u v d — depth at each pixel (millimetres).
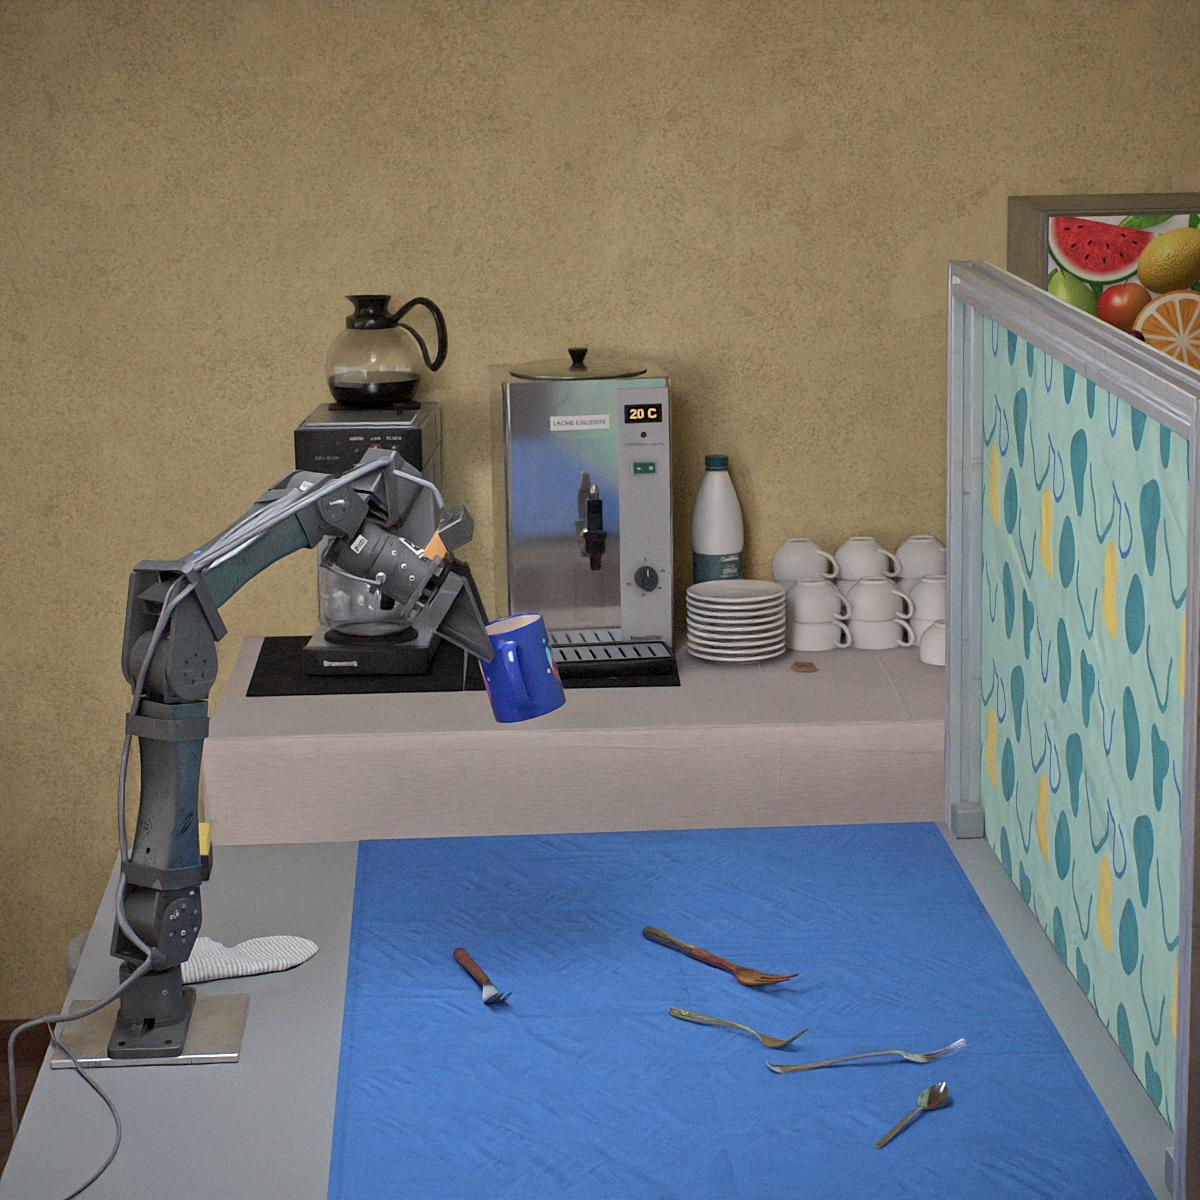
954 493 3780
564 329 5096
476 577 5179
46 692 5197
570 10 4988
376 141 5022
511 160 5036
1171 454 2788
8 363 5079
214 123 5008
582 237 5066
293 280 5065
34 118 4997
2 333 5068
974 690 3834
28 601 5163
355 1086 3010
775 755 4514
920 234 5082
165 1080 3038
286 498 3182
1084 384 3160
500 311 5087
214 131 5011
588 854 3789
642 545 4894
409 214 5049
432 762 4501
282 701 4701
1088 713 3187
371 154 5026
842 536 5184
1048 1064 3037
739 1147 2837
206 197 5032
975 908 3544
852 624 5004
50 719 5207
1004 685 3671
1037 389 3413
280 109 5007
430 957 3402
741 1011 3208
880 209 5072
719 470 5052
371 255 5061
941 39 5017
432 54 4996
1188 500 2729
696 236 5071
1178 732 2792
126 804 5242
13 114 4995
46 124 5000
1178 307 4727
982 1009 3201
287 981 3332
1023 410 3500
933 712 4559
